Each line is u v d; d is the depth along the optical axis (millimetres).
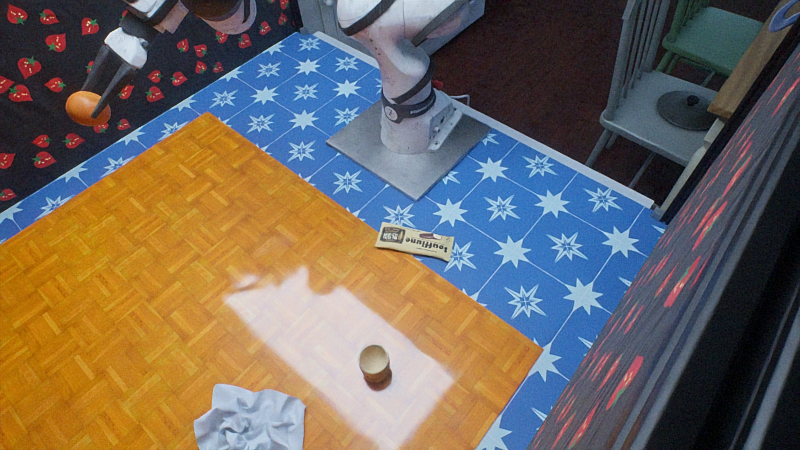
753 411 70
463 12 877
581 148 2138
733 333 74
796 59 513
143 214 1069
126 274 976
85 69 1072
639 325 352
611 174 2040
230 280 959
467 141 1157
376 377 801
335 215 1049
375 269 963
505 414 790
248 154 1171
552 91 2378
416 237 985
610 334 582
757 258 82
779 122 318
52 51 1003
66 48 1021
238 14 756
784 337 76
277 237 1019
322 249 996
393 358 852
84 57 1058
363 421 789
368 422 788
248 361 857
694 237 373
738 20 1922
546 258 967
